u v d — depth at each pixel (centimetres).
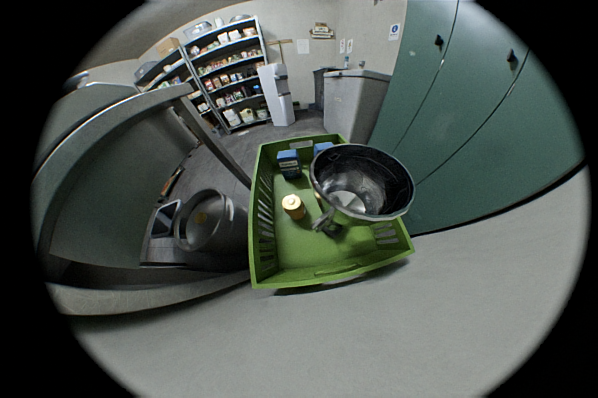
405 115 37.4
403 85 27.3
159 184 14.8
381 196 15.7
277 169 54.3
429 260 17.3
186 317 6.6
